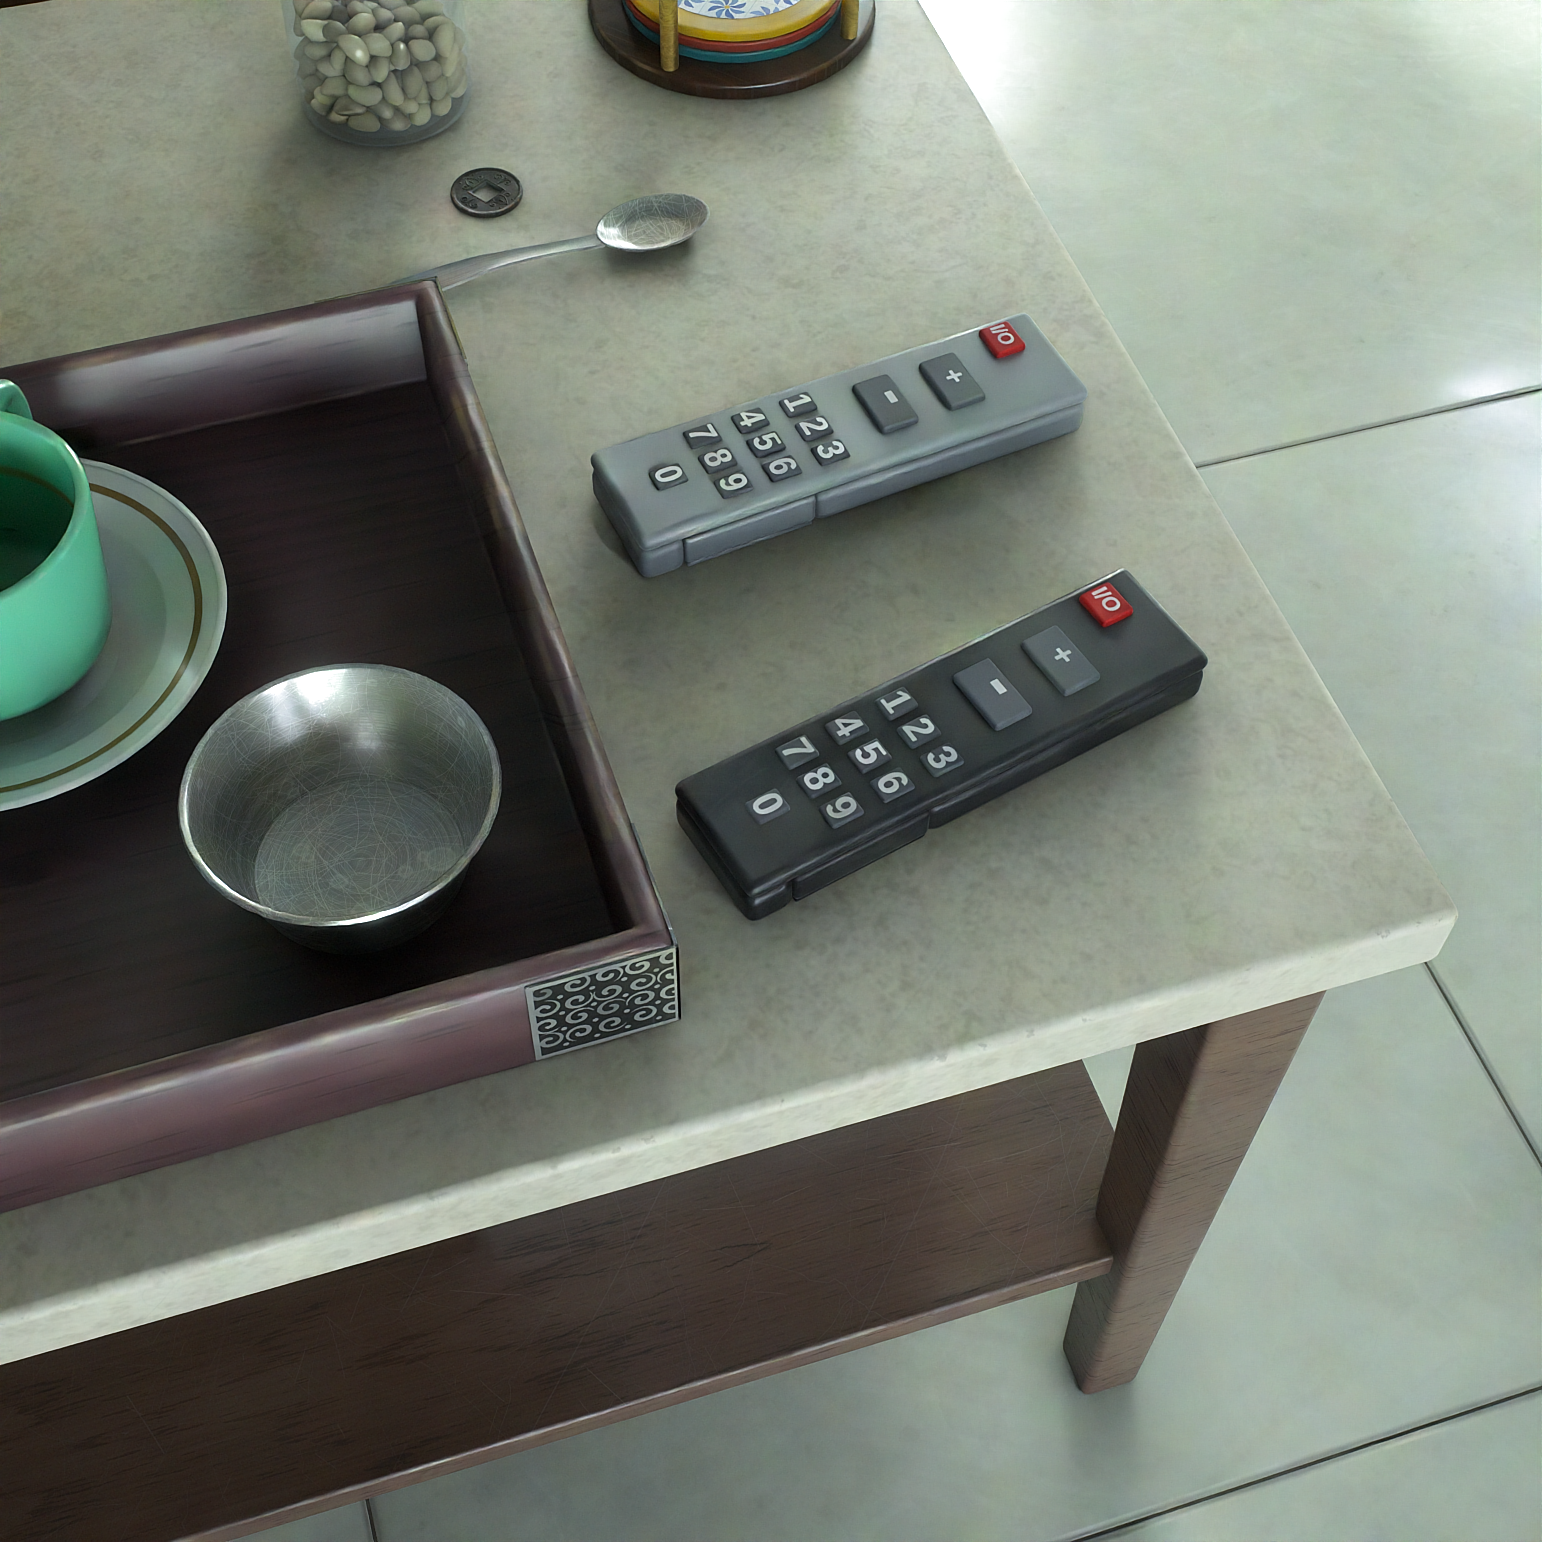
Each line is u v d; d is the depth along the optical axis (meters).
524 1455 0.964
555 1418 0.826
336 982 0.596
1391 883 0.631
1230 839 0.639
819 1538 0.945
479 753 0.599
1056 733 0.636
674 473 0.693
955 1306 0.857
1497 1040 1.100
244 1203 0.564
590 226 0.798
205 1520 0.800
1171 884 0.629
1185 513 0.717
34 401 0.691
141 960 0.599
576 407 0.741
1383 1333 1.006
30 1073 0.578
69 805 0.630
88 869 0.617
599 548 0.703
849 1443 0.970
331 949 0.593
